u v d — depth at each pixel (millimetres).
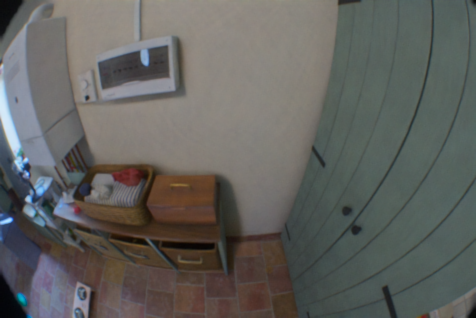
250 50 613
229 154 907
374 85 419
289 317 908
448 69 146
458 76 124
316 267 773
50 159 437
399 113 337
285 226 1338
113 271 1017
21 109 247
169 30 516
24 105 248
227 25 540
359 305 375
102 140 754
